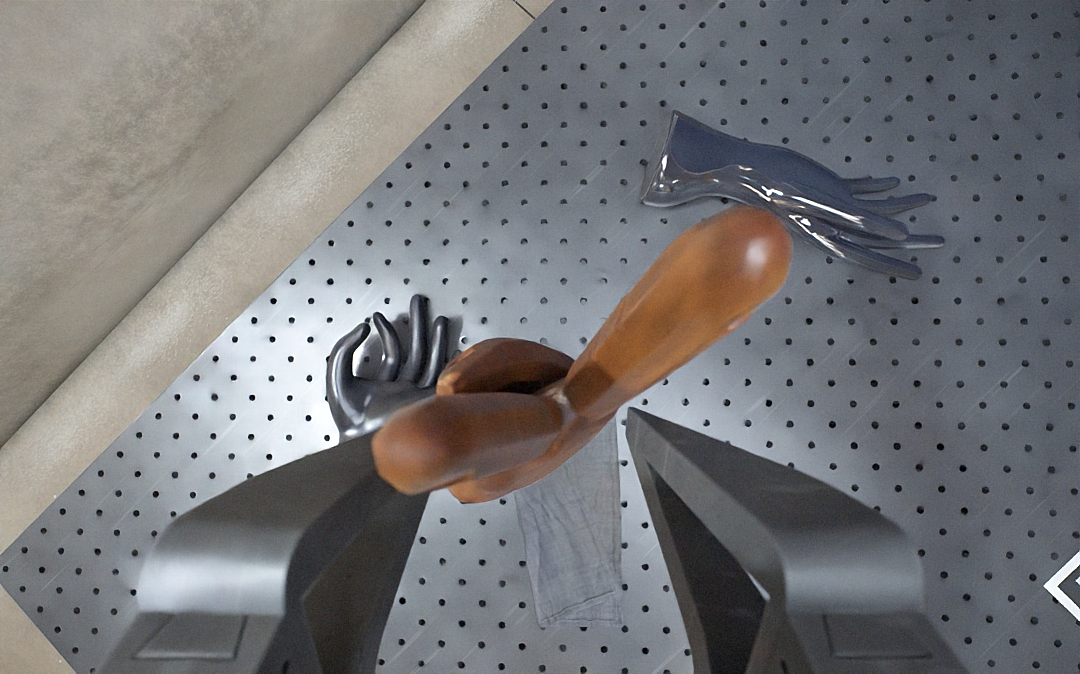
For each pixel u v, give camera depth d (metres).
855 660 0.062
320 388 0.457
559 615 0.433
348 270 0.460
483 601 0.452
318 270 0.462
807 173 0.414
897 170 0.438
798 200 0.405
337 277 0.461
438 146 0.461
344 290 0.460
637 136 0.452
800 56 0.447
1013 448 0.424
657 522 0.120
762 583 0.073
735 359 0.439
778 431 0.435
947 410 0.428
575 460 0.441
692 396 0.440
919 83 0.441
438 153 0.460
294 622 0.069
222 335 0.464
